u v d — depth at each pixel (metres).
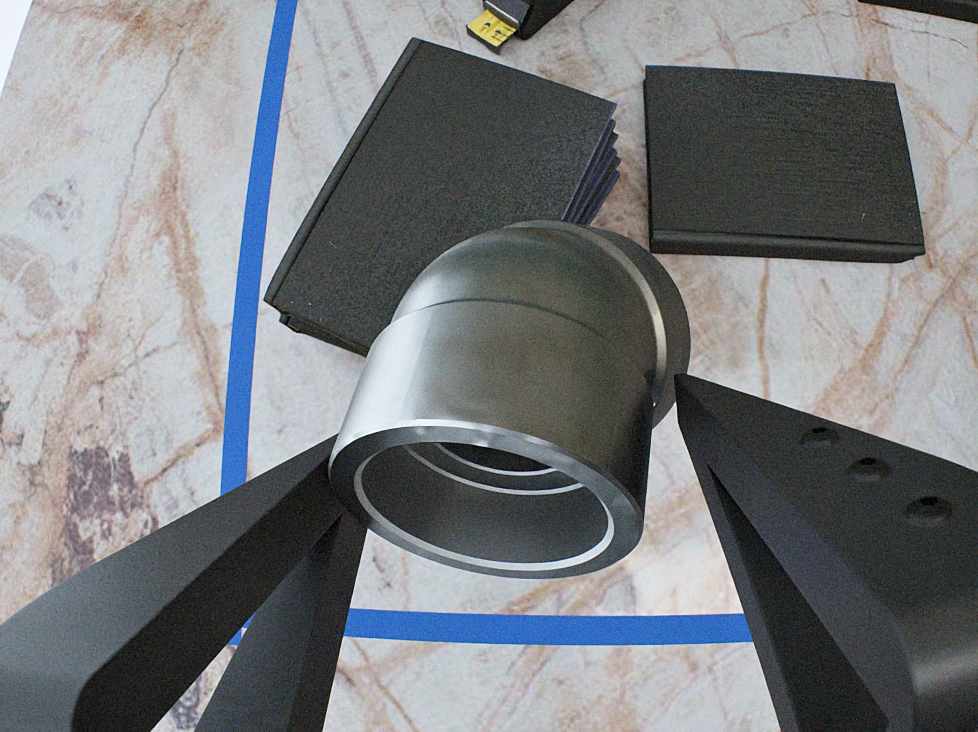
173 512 0.388
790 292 0.386
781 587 0.088
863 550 0.056
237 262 0.418
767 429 0.086
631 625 0.355
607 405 0.092
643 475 0.096
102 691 0.058
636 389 0.098
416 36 0.444
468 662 0.358
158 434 0.399
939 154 0.397
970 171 0.393
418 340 0.095
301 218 0.421
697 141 0.391
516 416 0.085
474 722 0.350
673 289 0.129
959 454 0.357
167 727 0.361
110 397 0.407
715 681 0.345
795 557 0.068
